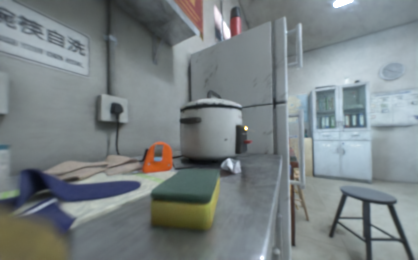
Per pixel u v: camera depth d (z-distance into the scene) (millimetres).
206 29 1131
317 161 2815
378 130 2631
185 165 395
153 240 113
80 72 426
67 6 404
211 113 397
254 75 671
